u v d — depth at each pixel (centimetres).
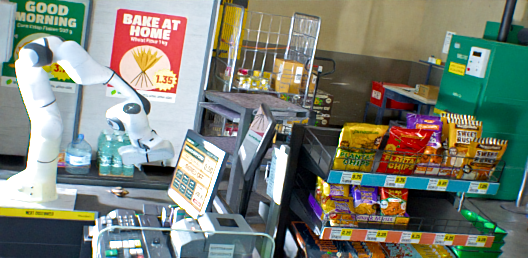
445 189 240.9
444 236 239.8
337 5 948.0
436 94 847.4
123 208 297.8
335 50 963.6
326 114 858.5
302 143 255.4
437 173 249.6
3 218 264.1
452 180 239.9
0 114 594.7
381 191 246.3
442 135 258.1
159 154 279.2
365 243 255.4
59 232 270.7
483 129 708.6
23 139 604.5
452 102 746.3
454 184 240.8
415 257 262.4
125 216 256.7
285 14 933.9
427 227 248.6
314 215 241.3
